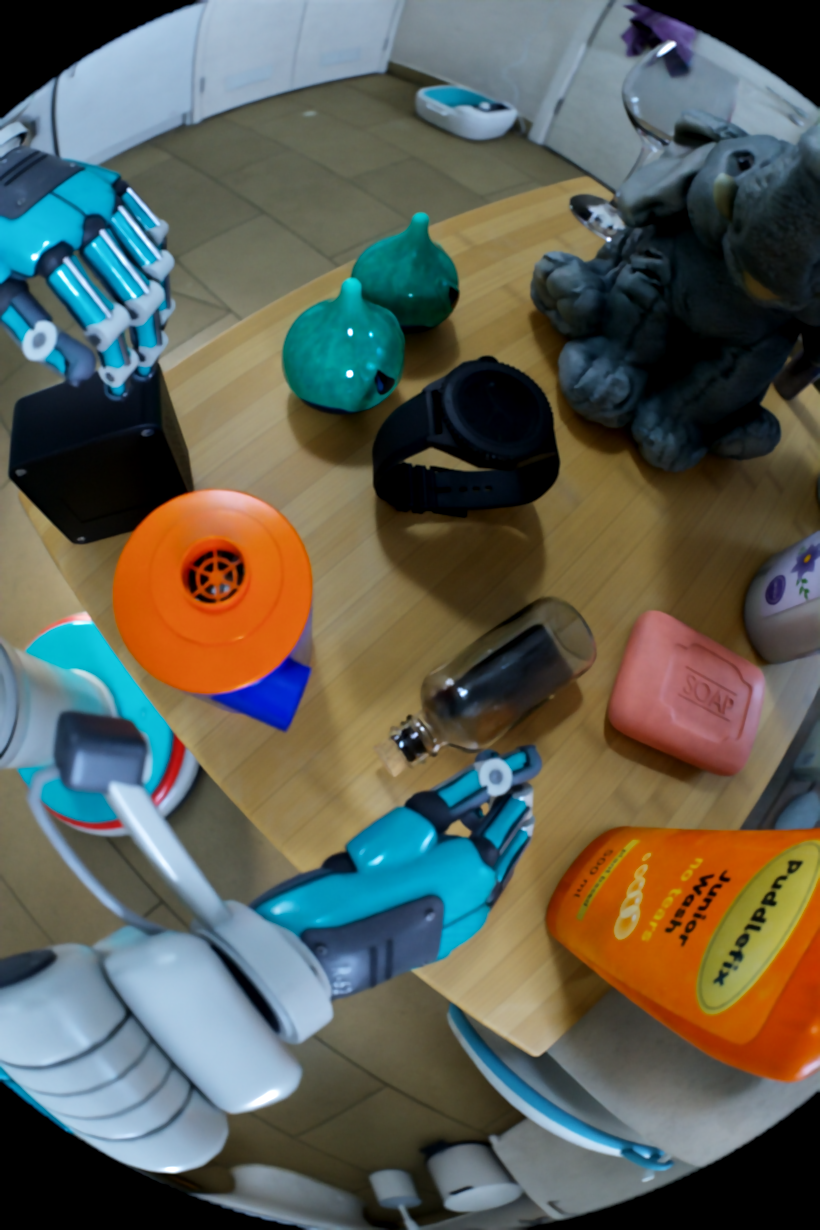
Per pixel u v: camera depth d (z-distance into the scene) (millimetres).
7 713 460
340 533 269
